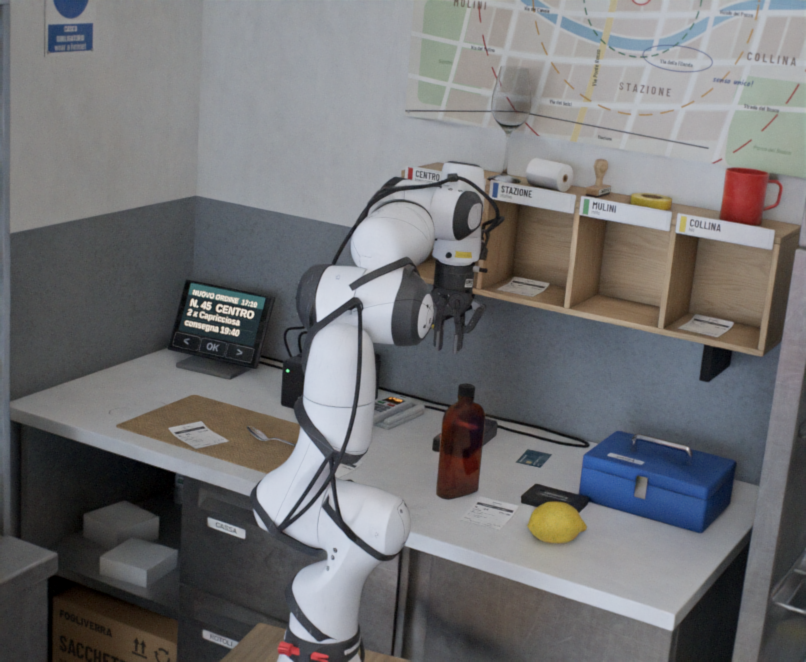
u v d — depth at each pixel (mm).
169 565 3042
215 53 3306
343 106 3161
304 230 3280
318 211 3250
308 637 2211
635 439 2703
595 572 2395
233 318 3252
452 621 2511
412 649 2595
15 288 2939
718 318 2804
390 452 2855
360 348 2085
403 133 3098
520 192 2789
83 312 3141
